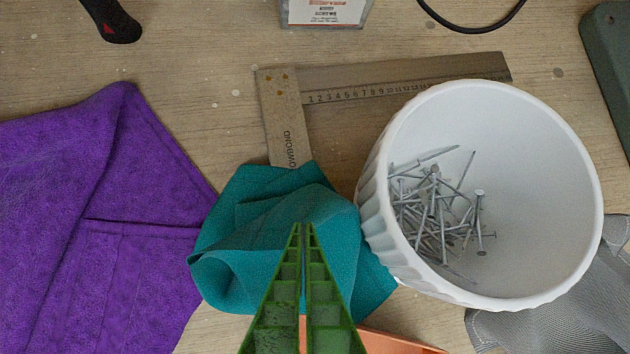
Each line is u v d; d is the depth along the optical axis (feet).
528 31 1.405
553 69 1.366
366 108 1.248
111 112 1.069
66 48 1.211
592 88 1.358
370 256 1.040
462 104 0.906
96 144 1.062
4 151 0.967
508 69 1.337
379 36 1.334
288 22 1.244
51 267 0.979
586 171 0.791
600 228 0.748
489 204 1.097
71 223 1.010
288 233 0.734
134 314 0.977
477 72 1.316
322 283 0.534
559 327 1.089
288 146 1.120
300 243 0.624
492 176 1.078
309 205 0.753
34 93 1.158
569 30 1.426
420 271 0.694
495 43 1.374
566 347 1.064
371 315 1.064
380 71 1.267
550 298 0.699
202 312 1.025
